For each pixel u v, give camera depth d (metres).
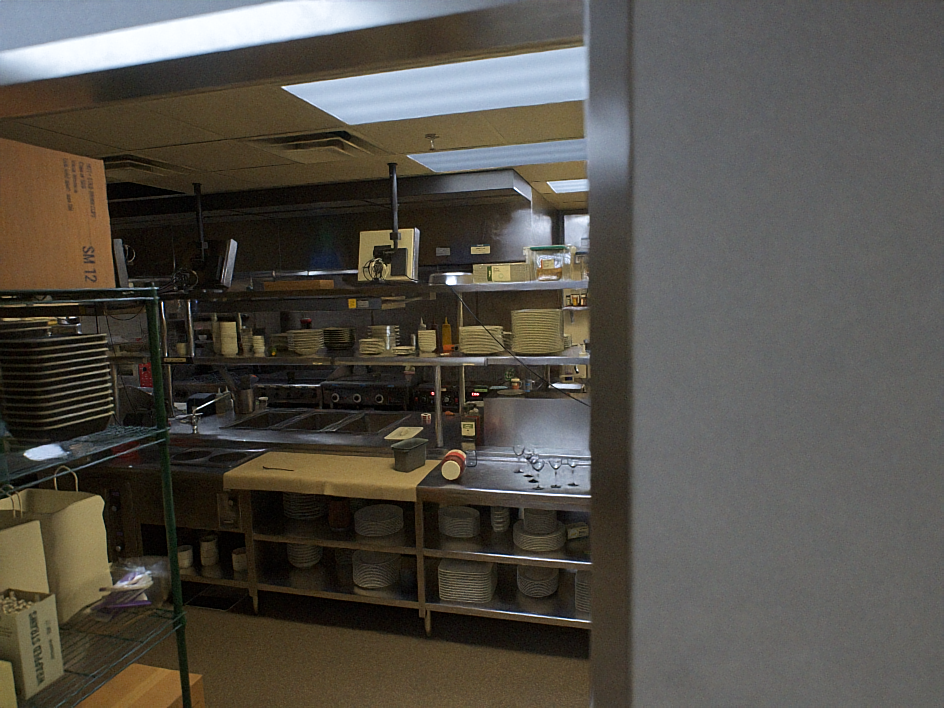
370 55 0.728
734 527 0.611
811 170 0.556
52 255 1.539
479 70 2.057
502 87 2.241
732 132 0.570
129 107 2.339
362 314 6.786
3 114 0.907
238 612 3.496
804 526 0.593
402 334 6.687
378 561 3.298
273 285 4.091
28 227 1.477
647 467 0.627
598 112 0.596
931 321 0.545
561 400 3.384
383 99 2.340
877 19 0.529
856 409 0.569
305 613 3.466
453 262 4.665
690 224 0.589
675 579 0.633
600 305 0.617
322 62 0.746
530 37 0.689
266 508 3.495
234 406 4.696
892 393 0.560
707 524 0.618
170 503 1.732
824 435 0.579
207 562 3.577
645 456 0.626
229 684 2.849
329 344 4.047
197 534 3.847
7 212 1.427
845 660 0.598
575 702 2.658
